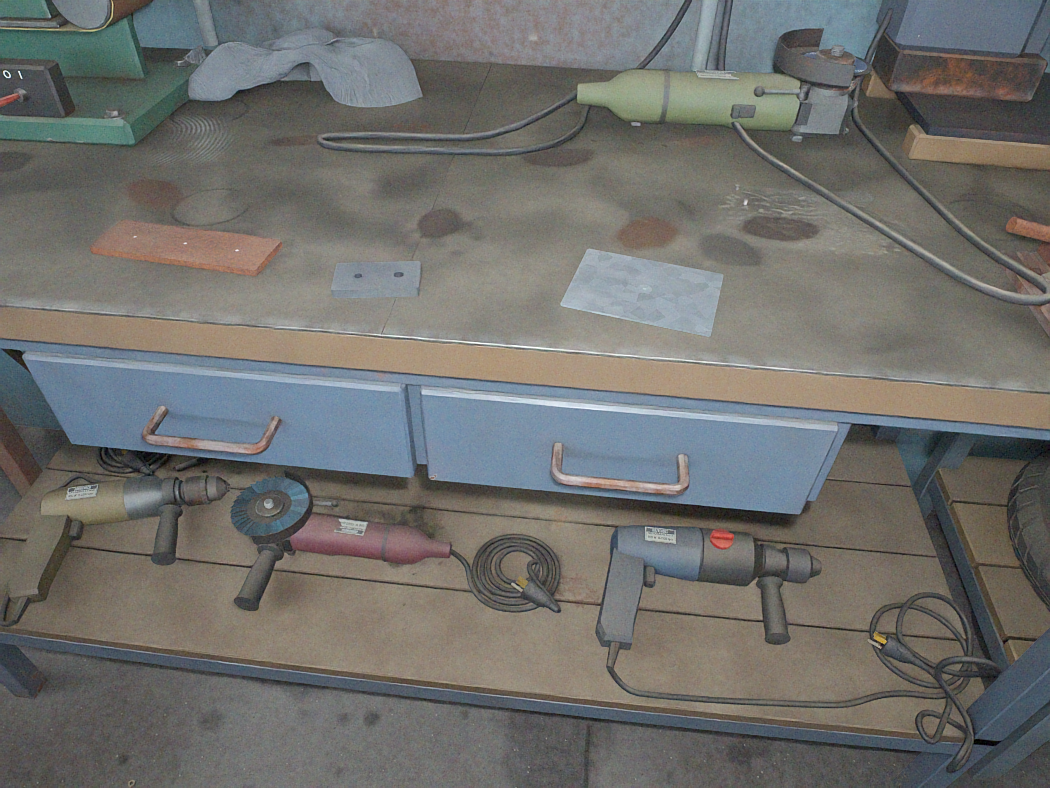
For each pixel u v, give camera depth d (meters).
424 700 1.248
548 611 1.080
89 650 1.059
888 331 0.563
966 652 1.024
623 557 1.083
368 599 1.088
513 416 0.626
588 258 0.628
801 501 0.660
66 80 0.847
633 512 1.219
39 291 0.581
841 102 0.788
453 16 0.990
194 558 1.134
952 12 0.769
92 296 0.577
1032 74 0.808
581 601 1.094
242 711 1.226
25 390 1.619
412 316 0.564
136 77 0.843
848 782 1.158
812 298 0.594
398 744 1.192
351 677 1.017
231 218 0.671
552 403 0.612
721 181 0.745
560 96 0.909
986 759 1.128
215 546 1.151
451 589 1.109
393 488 1.247
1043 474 1.256
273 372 0.632
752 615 1.080
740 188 0.735
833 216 0.696
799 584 1.121
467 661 1.019
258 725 1.209
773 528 1.200
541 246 0.644
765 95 0.791
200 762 1.162
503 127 0.799
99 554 1.135
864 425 1.418
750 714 0.970
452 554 1.114
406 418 0.646
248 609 1.041
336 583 1.107
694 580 1.088
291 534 1.074
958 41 0.788
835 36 0.953
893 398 0.537
